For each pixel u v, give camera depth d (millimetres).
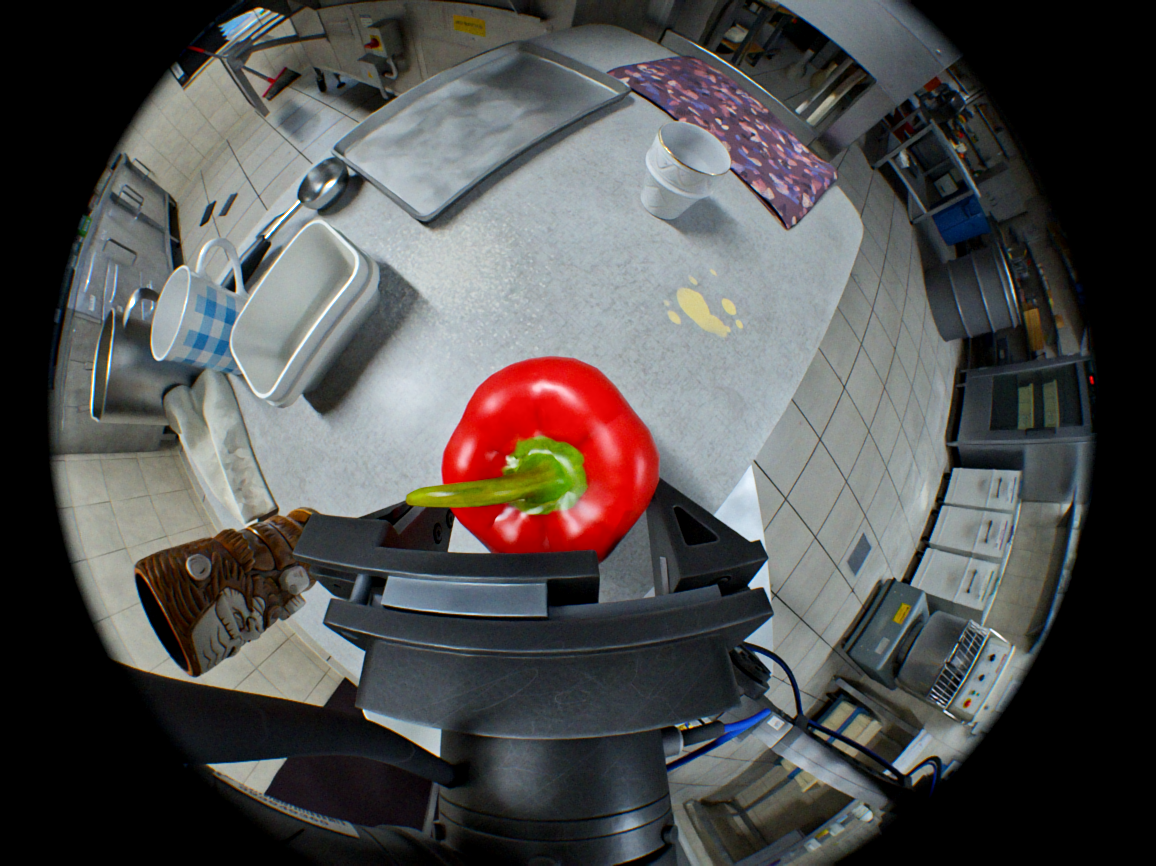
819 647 1076
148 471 478
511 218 245
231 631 71
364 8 275
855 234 308
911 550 1213
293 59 685
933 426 1284
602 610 66
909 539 1207
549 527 107
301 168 881
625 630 55
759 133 289
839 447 1117
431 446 229
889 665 745
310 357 171
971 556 736
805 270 284
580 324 247
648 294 256
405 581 65
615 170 261
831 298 288
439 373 232
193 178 713
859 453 1139
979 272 789
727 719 190
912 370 1254
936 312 1317
